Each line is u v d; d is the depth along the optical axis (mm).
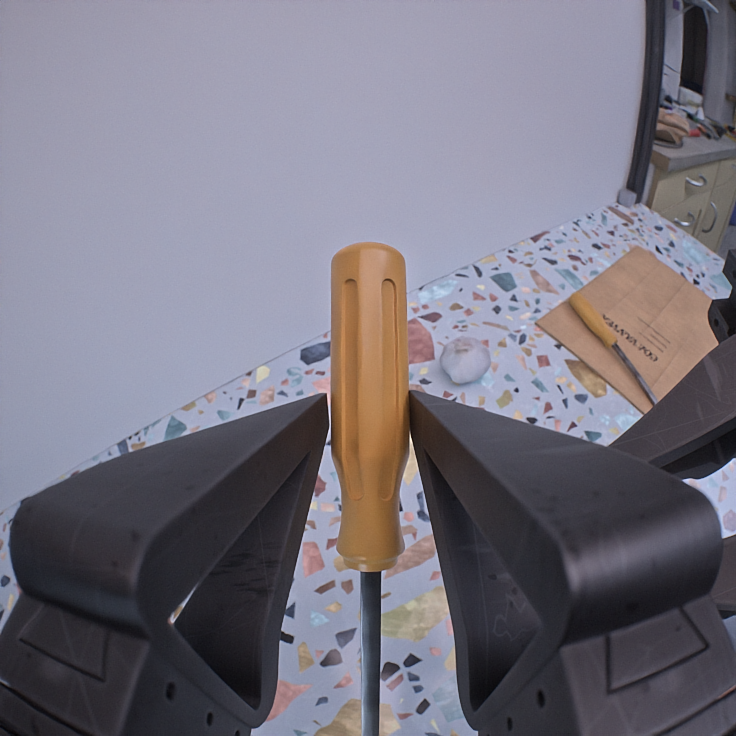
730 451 83
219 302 373
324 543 321
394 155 359
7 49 115
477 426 63
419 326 465
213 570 64
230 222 325
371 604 93
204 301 363
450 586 64
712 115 1514
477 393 397
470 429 62
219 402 431
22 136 172
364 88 294
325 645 264
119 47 173
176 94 225
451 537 68
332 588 295
